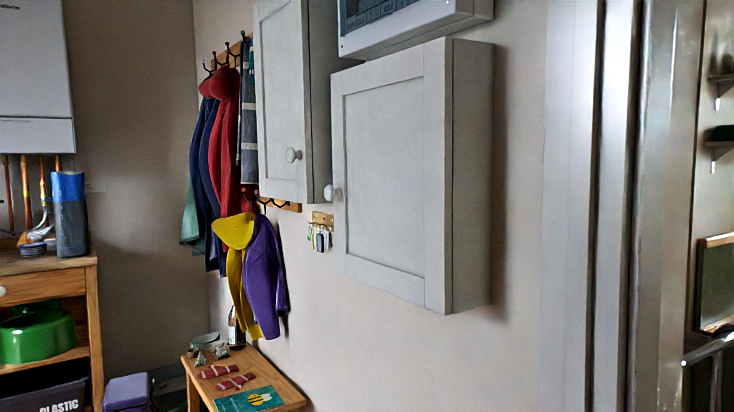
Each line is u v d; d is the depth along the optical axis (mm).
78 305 2406
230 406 1550
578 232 651
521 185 812
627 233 622
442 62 787
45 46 2029
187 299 2711
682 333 724
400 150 915
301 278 1627
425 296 867
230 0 2059
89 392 2486
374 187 1001
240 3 1954
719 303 2253
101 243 2459
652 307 643
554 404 720
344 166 1091
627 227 621
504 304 863
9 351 1926
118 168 2473
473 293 862
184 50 2601
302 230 1593
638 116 606
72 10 2320
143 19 2485
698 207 2120
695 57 679
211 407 1561
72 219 1975
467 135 824
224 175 1902
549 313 715
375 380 1260
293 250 1669
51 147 2065
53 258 1987
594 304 653
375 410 1271
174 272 2662
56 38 2047
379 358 1236
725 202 2258
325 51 1136
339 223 1126
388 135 945
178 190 2639
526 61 787
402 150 909
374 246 1017
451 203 815
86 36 2357
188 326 2726
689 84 676
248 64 1713
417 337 1091
